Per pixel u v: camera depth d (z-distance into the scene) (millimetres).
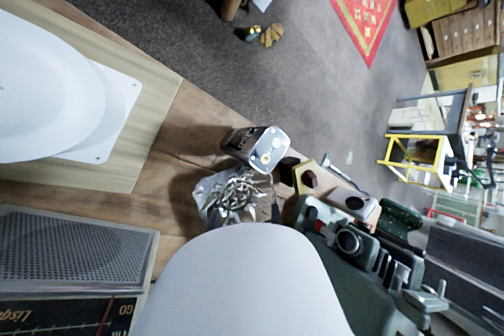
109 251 172
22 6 164
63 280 129
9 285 112
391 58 2245
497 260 590
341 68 1623
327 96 1535
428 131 1938
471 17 2226
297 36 1273
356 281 259
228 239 60
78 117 142
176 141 257
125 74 211
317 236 370
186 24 847
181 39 840
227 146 248
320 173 467
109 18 688
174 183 260
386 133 2344
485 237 676
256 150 174
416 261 319
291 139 1322
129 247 189
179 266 55
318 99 1467
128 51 211
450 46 2633
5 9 159
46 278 125
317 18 1380
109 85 168
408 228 948
